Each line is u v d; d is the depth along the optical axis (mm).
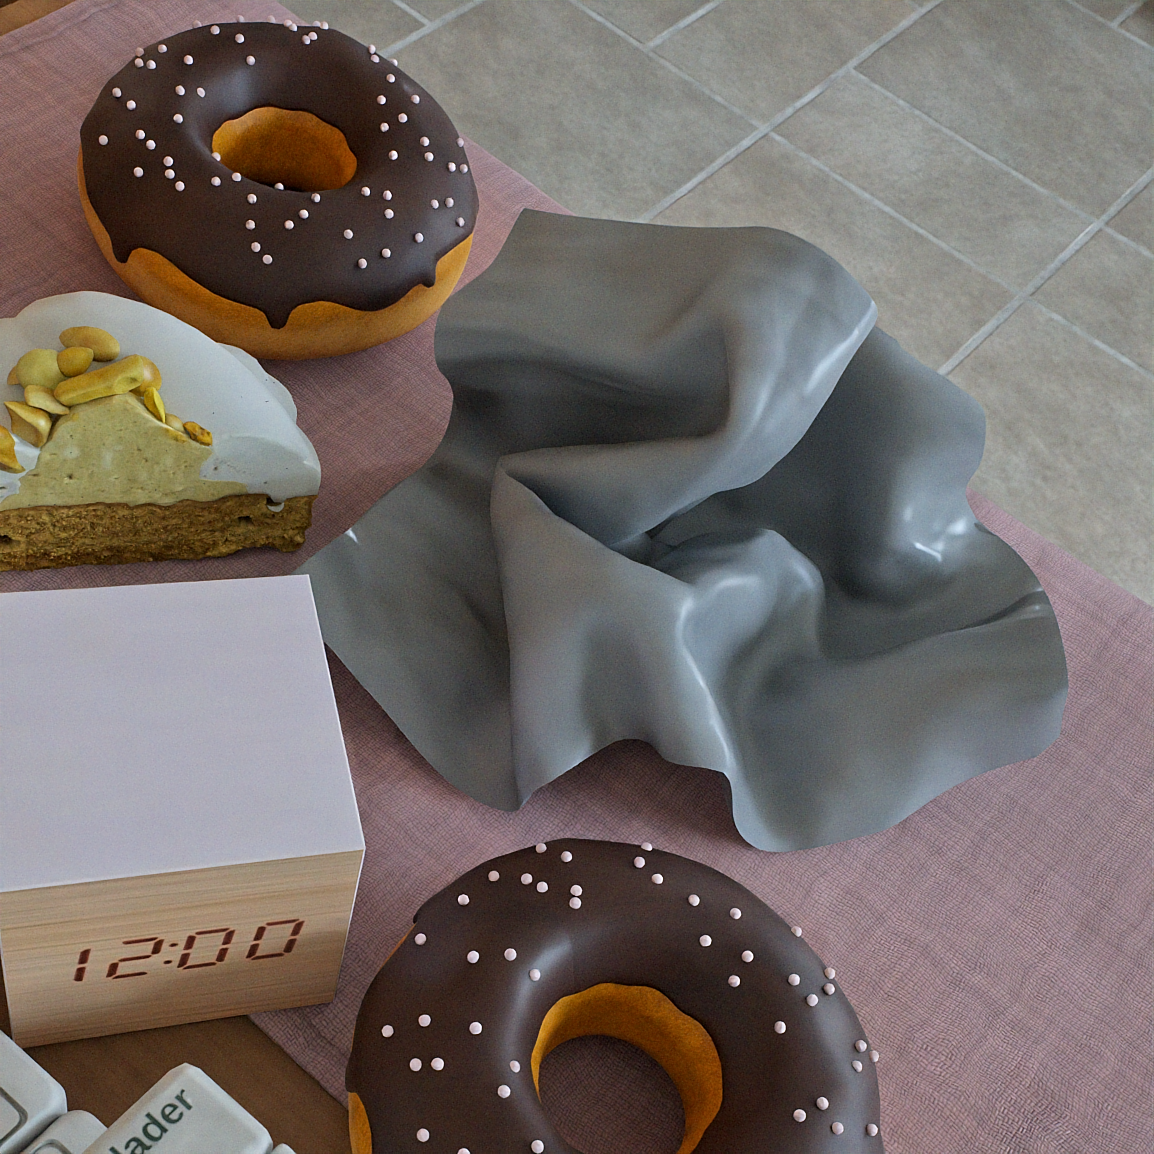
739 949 325
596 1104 347
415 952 318
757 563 394
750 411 364
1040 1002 381
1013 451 1627
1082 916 396
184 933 308
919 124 1895
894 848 397
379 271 427
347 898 312
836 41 1954
